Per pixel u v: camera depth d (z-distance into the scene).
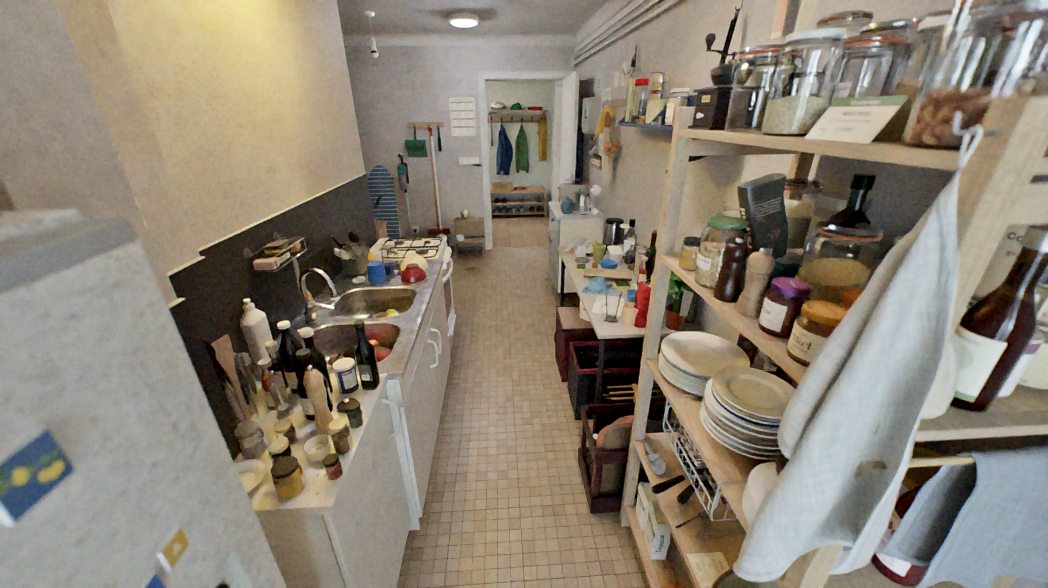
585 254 2.761
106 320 0.339
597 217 3.432
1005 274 0.641
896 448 0.521
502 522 1.760
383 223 3.306
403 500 1.583
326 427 1.106
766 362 1.250
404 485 1.615
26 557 0.273
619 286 2.233
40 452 0.279
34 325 0.284
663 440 1.520
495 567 1.586
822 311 0.652
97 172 0.724
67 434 0.302
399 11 3.306
